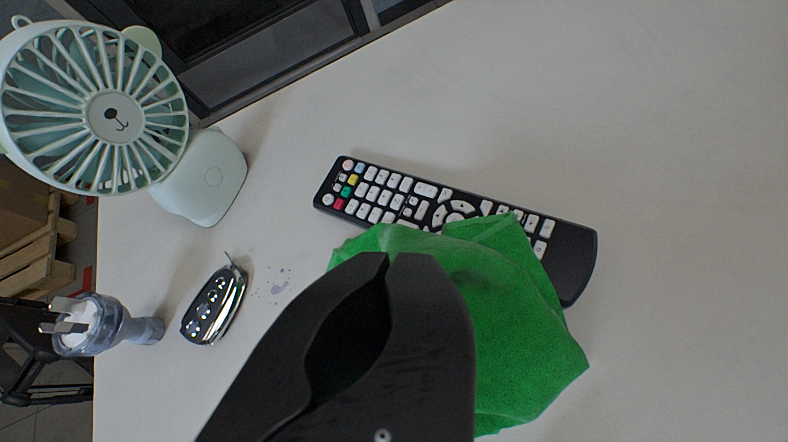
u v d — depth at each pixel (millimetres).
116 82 206
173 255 298
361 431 76
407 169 272
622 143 237
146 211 327
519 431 189
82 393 1111
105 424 253
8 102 1397
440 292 116
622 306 200
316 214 277
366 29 1705
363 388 85
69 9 1225
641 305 198
